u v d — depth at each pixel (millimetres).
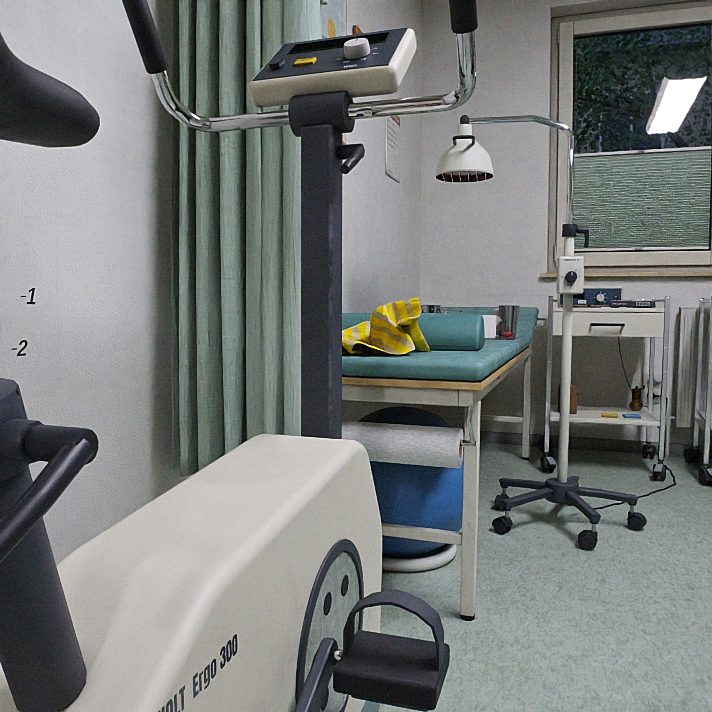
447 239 3488
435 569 1773
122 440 1252
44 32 1029
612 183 3287
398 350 1480
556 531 2077
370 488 885
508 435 3438
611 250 3303
